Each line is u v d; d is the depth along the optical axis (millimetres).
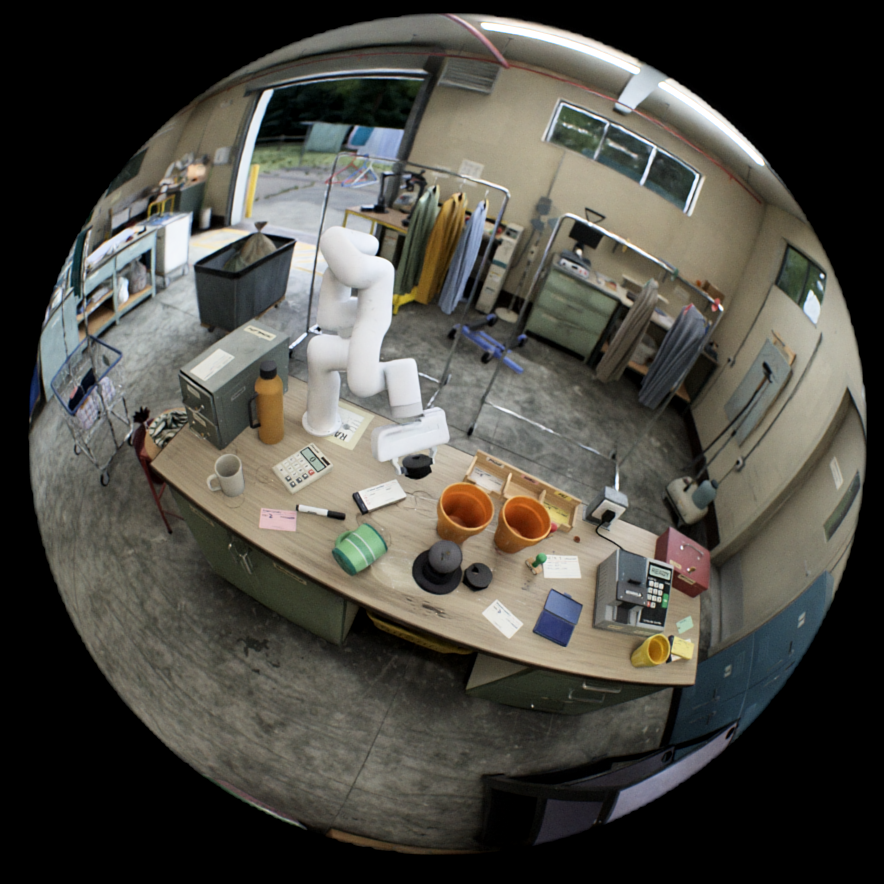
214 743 848
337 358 974
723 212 2610
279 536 891
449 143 3261
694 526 2696
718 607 2126
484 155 3273
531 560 1030
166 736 642
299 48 1476
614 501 1123
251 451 1036
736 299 3117
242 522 879
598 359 4151
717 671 1271
